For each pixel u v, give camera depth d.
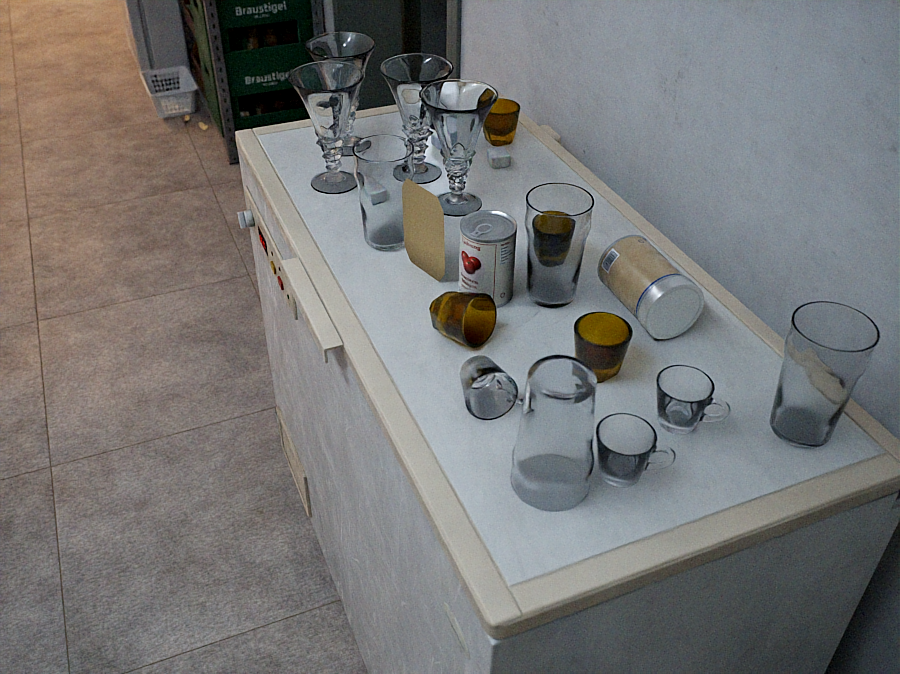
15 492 2.052
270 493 2.053
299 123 1.649
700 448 0.992
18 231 2.950
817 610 1.087
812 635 1.128
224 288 2.697
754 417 1.032
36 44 4.298
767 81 1.175
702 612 0.966
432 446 0.993
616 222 1.375
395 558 1.163
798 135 1.146
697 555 0.883
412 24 3.305
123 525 1.978
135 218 3.019
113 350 2.461
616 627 0.908
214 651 1.733
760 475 0.961
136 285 2.708
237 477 2.092
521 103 1.866
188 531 1.965
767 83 1.176
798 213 1.179
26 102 3.764
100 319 2.573
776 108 1.172
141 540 1.945
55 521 1.987
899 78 0.983
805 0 1.082
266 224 1.530
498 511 0.920
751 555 0.932
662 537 0.893
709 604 0.961
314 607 1.813
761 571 0.964
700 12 1.268
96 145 3.450
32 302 2.637
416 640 1.161
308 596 1.833
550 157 1.546
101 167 3.307
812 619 1.098
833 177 1.107
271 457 2.143
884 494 0.968
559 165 1.523
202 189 3.179
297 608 1.811
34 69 4.050
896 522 1.028
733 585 0.957
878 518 1.002
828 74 1.076
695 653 1.021
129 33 3.902
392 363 1.106
